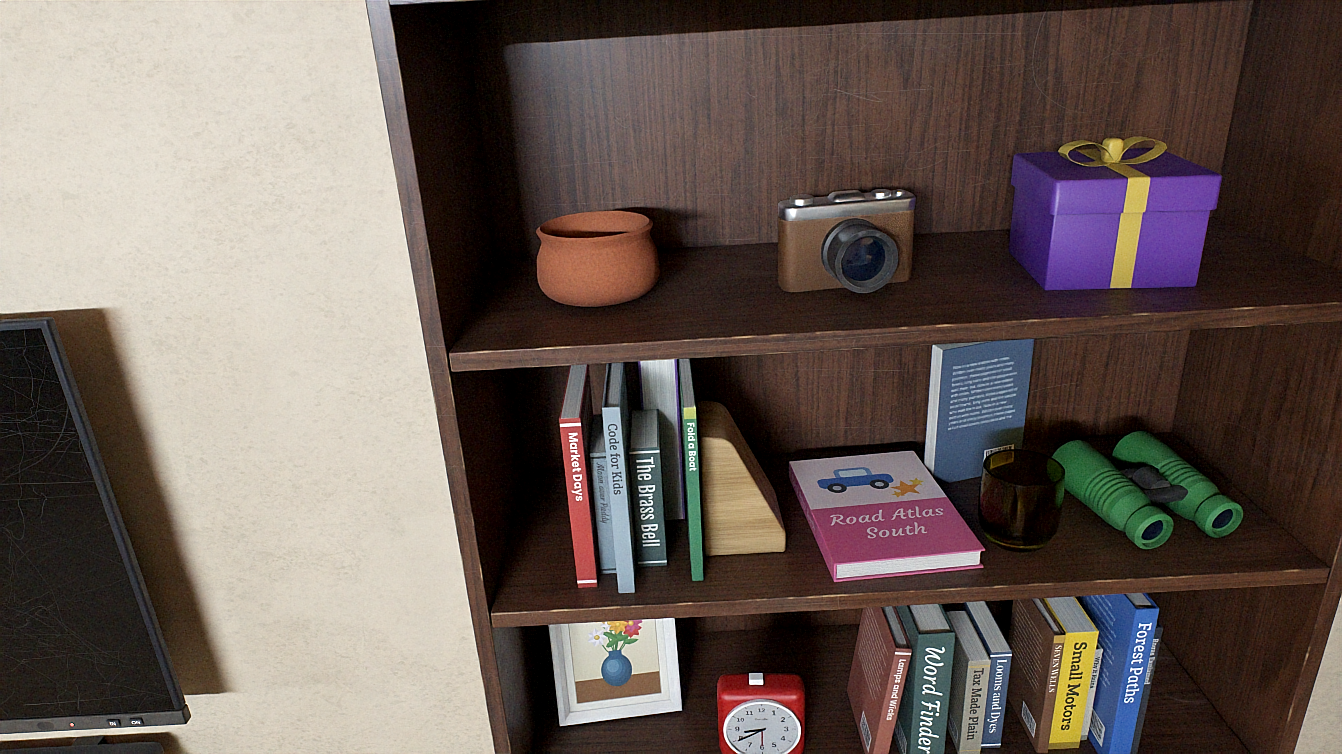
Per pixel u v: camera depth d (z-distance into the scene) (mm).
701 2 933
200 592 1228
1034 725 1032
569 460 853
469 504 831
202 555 1204
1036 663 1015
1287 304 765
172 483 1160
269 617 1246
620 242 820
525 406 1114
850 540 922
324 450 1144
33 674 1156
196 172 1003
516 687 1002
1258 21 934
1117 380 1111
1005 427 1048
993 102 977
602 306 861
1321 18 846
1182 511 946
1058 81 969
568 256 824
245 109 977
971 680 989
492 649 899
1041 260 840
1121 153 833
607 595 897
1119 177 789
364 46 953
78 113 976
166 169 1001
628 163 997
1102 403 1123
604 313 842
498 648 917
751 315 815
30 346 978
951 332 770
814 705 1117
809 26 943
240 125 984
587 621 886
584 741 1085
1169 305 779
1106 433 1140
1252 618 999
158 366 1095
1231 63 964
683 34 945
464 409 826
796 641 1226
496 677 913
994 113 981
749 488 915
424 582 1226
